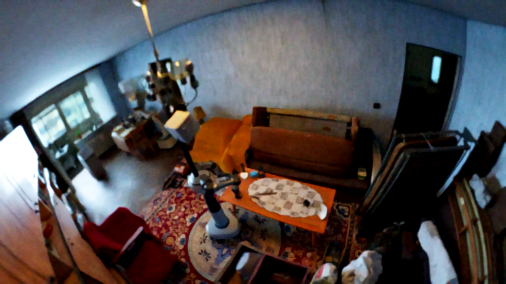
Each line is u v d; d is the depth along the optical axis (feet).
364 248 5.319
